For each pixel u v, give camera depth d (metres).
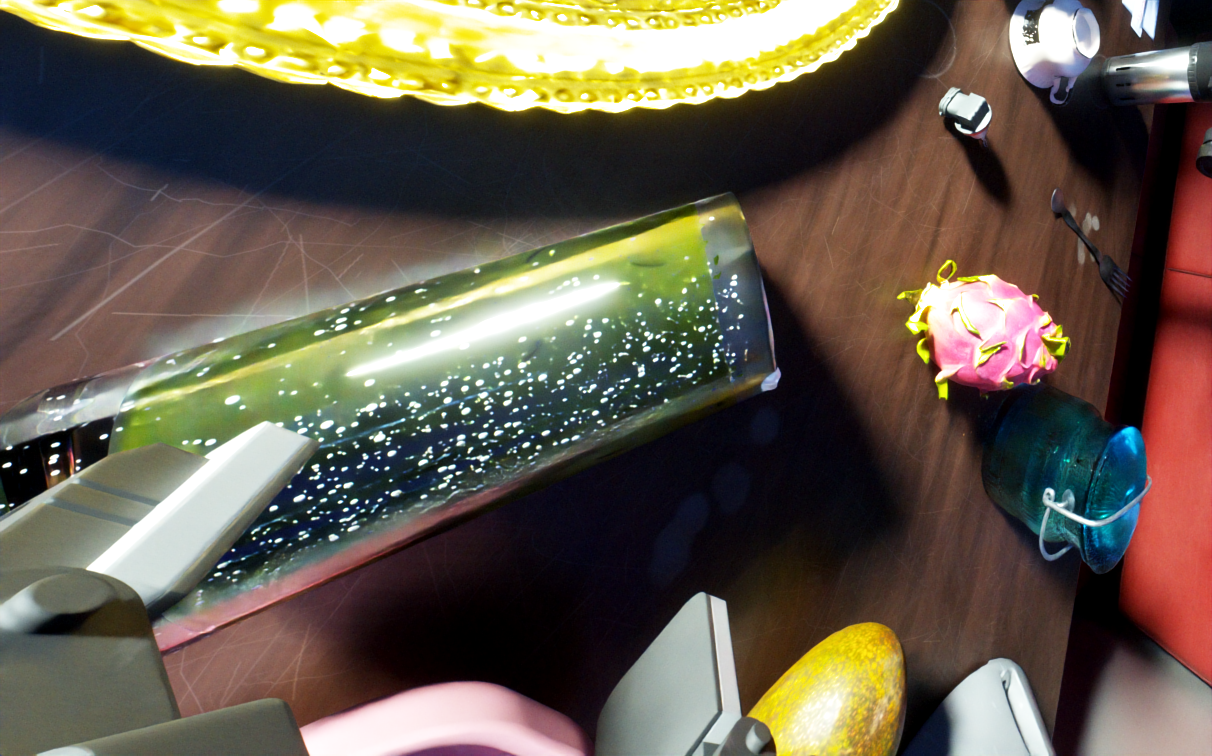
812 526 0.262
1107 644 0.854
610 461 0.193
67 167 0.113
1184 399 0.972
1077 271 0.497
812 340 0.263
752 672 0.237
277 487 0.061
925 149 0.329
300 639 0.137
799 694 0.220
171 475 0.058
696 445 0.218
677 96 0.200
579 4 0.185
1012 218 0.408
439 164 0.158
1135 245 1.131
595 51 0.182
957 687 0.347
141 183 0.120
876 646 0.243
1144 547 0.916
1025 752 0.335
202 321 0.126
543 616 0.178
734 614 0.230
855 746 0.216
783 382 0.250
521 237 0.173
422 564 0.155
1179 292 1.067
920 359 0.325
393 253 0.151
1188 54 0.469
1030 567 0.428
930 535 0.332
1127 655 0.840
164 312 0.122
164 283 0.122
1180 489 0.914
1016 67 0.413
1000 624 0.393
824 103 0.269
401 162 0.152
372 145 0.148
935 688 0.335
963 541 0.358
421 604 0.155
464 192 0.162
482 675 0.165
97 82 0.116
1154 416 0.999
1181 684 0.805
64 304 0.113
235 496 0.057
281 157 0.135
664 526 0.208
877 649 0.242
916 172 0.323
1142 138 0.636
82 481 0.052
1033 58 0.406
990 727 0.335
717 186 0.225
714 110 0.224
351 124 0.145
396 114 0.151
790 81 0.253
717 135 0.225
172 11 0.116
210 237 0.127
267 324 0.133
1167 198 1.243
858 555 0.286
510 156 0.171
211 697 0.127
